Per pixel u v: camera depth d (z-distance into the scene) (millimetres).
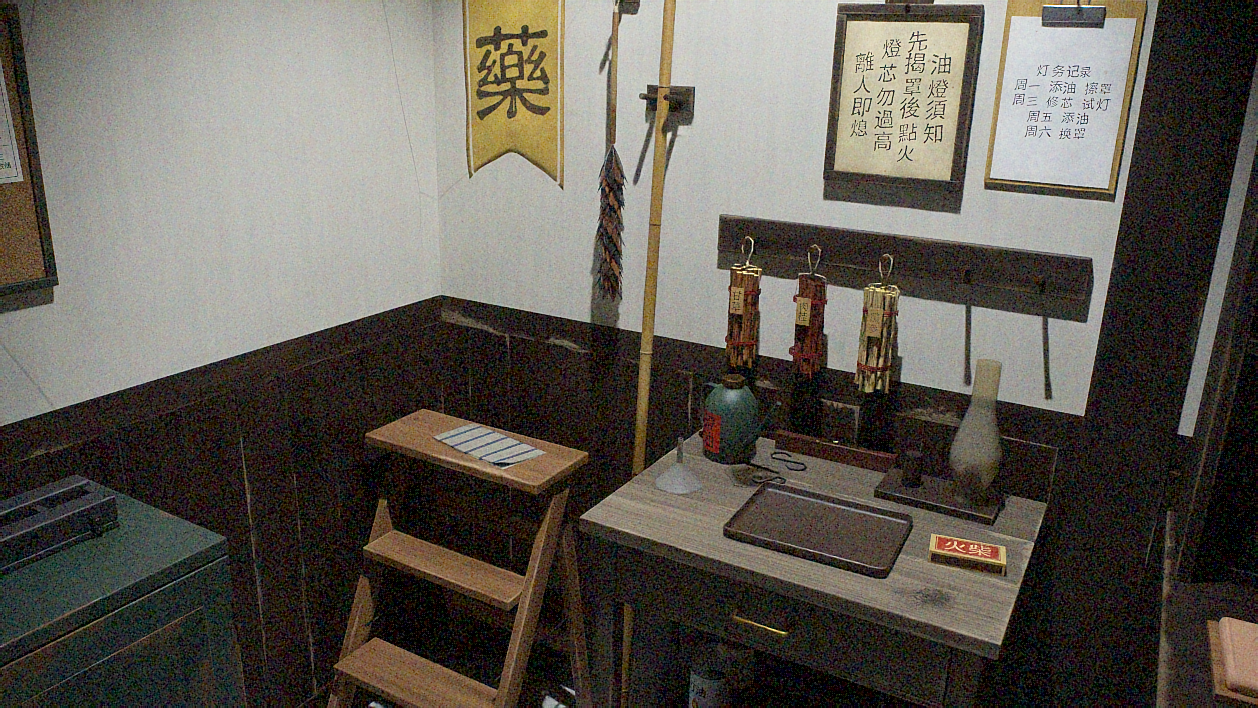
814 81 1656
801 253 1731
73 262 1449
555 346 2096
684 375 1946
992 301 1597
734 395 1716
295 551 1967
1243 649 1097
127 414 1575
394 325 2109
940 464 1716
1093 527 1602
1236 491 1449
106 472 1559
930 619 1269
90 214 1459
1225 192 1383
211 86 1604
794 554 1422
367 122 1931
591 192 1947
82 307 1474
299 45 1748
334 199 1891
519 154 1979
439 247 2195
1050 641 1690
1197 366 1462
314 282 1884
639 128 1854
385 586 2241
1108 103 1427
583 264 2002
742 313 1742
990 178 1543
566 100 1922
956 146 1547
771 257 1782
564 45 1892
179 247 1606
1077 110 1451
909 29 1544
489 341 2190
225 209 1673
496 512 2115
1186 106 1381
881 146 1615
